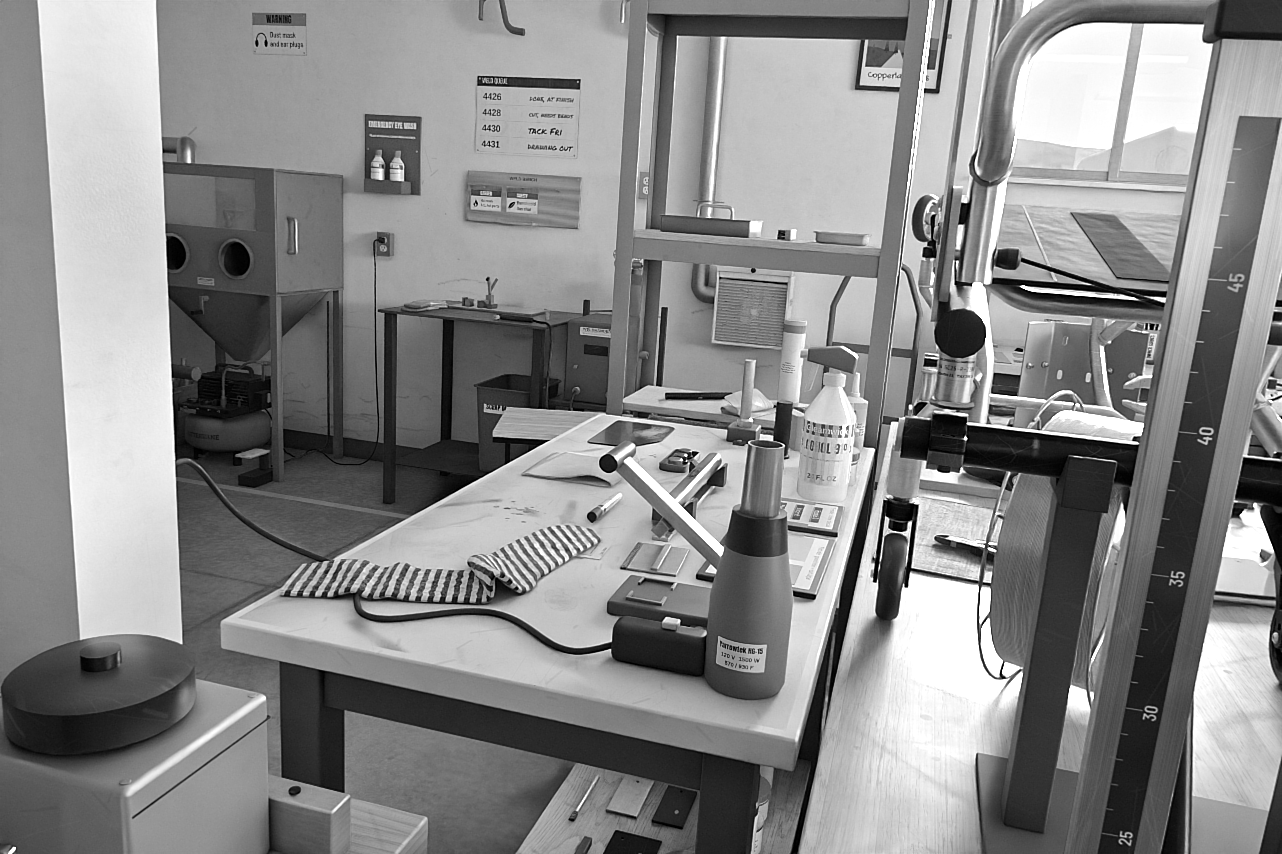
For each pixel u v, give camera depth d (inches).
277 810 27.88
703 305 169.66
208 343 200.12
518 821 84.39
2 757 23.30
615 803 72.58
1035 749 27.99
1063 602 26.97
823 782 30.84
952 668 39.52
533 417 136.10
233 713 25.90
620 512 56.82
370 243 185.35
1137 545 12.90
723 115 162.46
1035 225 32.95
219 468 181.90
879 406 79.08
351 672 37.90
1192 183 11.96
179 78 189.99
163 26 188.75
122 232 33.12
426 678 36.97
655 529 42.08
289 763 41.71
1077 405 72.69
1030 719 27.86
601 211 171.50
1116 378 91.27
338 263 184.80
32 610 33.91
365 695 40.27
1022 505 33.95
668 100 88.89
